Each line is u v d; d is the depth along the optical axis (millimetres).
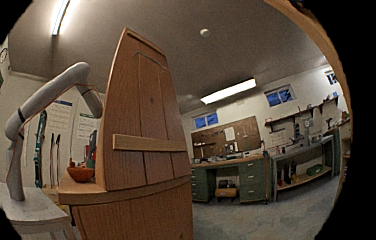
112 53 1181
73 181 303
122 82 417
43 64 822
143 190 350
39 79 979
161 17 807
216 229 970
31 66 679
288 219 442
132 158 341
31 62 619
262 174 1350
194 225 1190
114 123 337
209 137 2734
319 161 689
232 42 1074
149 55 658
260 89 1981
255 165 1463
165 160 442
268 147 1740
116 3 547
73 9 390
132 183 307
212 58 1405
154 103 519
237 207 1405
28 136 789
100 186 291
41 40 462
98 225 198
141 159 365
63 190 178
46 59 784
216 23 843
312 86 915
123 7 616
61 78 301
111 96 359
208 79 1898
